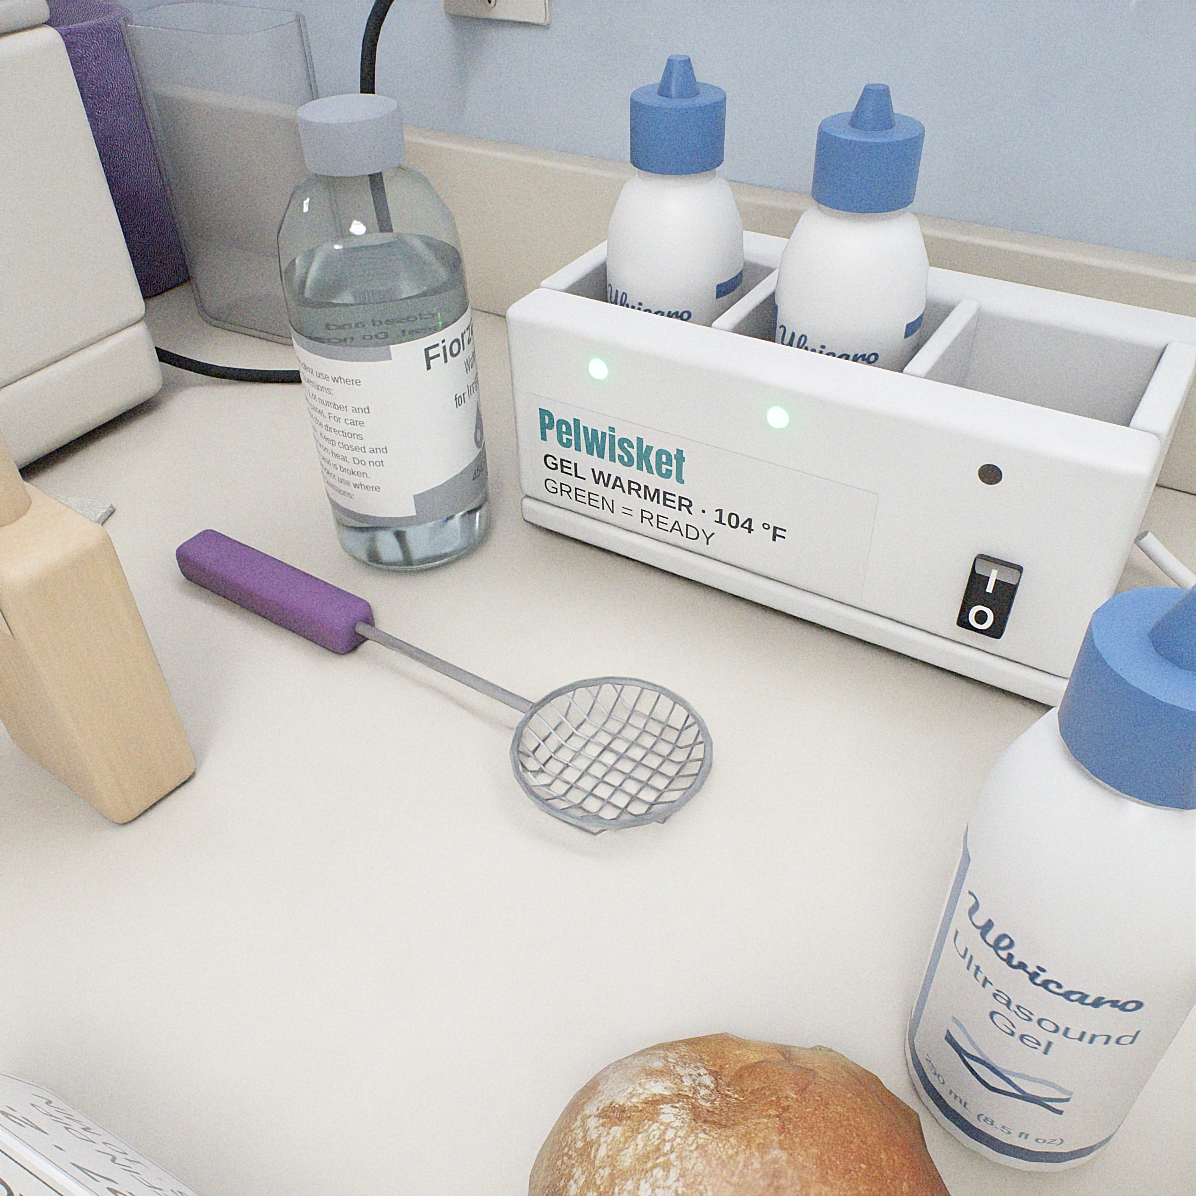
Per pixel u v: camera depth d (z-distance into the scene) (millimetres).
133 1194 231
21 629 312
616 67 560
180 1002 320
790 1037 306
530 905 342
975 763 382
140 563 486
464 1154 284
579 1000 317
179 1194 260
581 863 354
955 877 250
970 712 401
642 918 337
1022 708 402
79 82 620
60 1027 315
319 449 447
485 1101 294
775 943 329
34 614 310
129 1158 268
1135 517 340
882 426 365
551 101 591
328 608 430
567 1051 305
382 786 382
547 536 494
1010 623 381
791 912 338
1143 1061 238
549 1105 293
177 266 713
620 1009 314
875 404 363
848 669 421
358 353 401
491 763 389
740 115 539
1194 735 186
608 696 413
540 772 385
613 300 441
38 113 478
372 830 367
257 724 407
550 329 419
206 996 321
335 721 407
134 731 355
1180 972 214
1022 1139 262
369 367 404
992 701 405
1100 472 333
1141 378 402
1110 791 206
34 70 471
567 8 556
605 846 359
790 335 404
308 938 335
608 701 411
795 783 378
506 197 618
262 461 550
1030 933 221
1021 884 219
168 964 330
